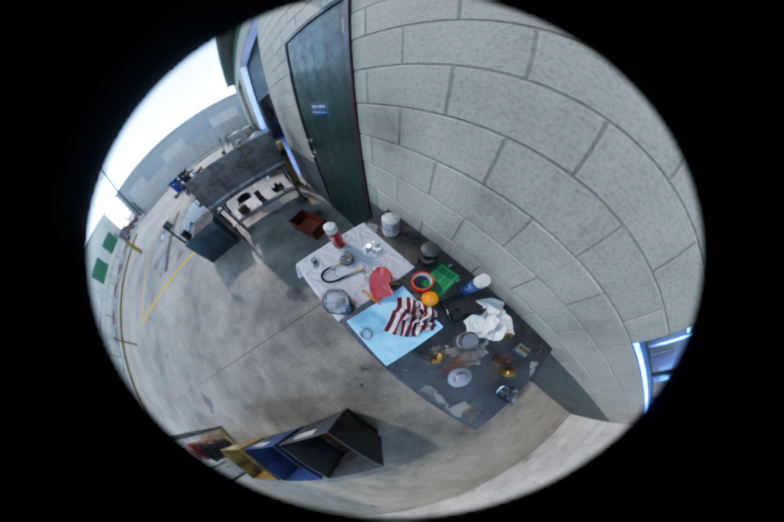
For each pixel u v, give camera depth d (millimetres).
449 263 907
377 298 779
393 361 647
